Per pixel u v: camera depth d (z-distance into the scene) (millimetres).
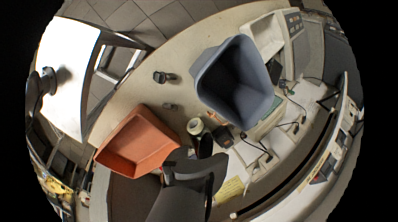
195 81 145
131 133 298
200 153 322
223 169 157
